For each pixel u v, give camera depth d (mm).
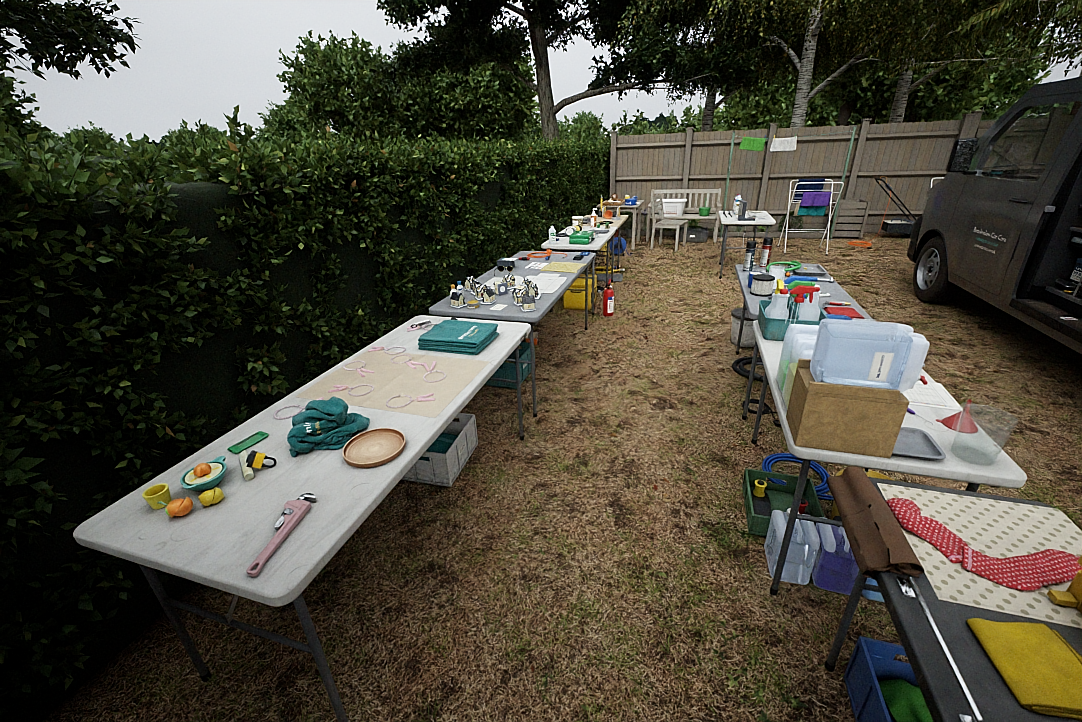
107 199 1501
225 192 1867
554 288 3182
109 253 1409
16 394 1289
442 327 2409
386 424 1666
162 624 1785
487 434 2894
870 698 1326
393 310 2853
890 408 1327
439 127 34147
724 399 3156
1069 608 934
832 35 9993
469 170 3758
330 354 2502
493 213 4082
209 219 1803
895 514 1158
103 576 1506
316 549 1148
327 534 1192
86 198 1392
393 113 31157
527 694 1507
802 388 1441
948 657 824
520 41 12784
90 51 10524
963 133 7339
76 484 1474
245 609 1832
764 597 1796
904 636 908
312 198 2283
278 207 1999
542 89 11405
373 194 2557
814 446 1442
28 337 1255
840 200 8150
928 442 1437
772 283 2846
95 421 1473
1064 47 8291
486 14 11344
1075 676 807
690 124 30411
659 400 3197
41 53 9967
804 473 1552
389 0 10193
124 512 1295
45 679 1364
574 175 6726
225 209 1782
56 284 1381
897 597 972
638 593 1830
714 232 8411
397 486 2475
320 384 1976
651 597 1815
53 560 1436
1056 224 3290
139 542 1190
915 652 869
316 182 2216
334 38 27760
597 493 2367
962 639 886
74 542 1483
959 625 912
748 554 1981
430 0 10131
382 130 31595
